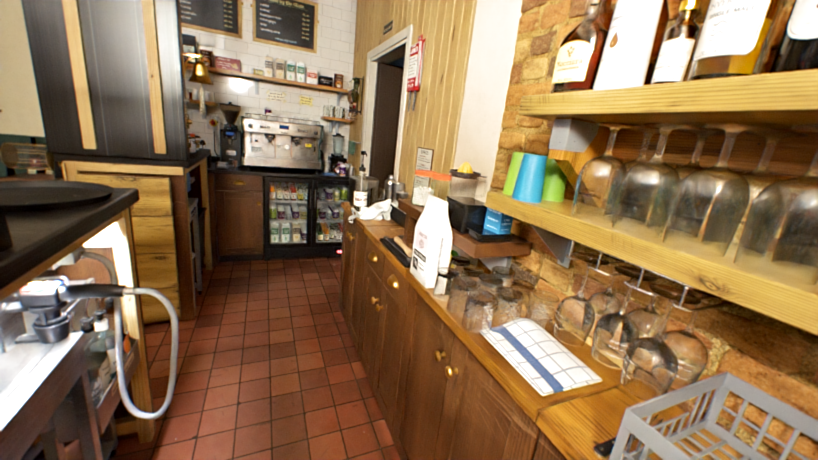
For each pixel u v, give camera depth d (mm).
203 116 3224
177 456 1364
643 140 737
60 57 1635
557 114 708
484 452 849
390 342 1482
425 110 2013
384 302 1529
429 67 1960
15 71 2649
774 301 407
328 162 3442
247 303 2550
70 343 844
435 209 1104
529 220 781
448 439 1001
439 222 1057
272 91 3400
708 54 478
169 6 1741
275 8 3207
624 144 776
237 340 2114
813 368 534
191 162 2071
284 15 3252
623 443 499
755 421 593
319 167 3231
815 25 387
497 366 758
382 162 3290
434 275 1106
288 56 3369
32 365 759
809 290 390
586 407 663
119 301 939
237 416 1578
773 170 549
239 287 2776
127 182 1852
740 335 610
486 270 1314
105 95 1740
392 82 3108
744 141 582
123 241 1174
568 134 734
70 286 821
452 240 1106
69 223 785
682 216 507
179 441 1427
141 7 1700
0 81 2632
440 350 1043
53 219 798
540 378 724
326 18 3408
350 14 3486
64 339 856
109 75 1724
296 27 3321
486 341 848
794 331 553
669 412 675
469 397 910
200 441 1437
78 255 866
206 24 3035
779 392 564
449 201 1147
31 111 2748
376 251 1633
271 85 3382
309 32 3378
